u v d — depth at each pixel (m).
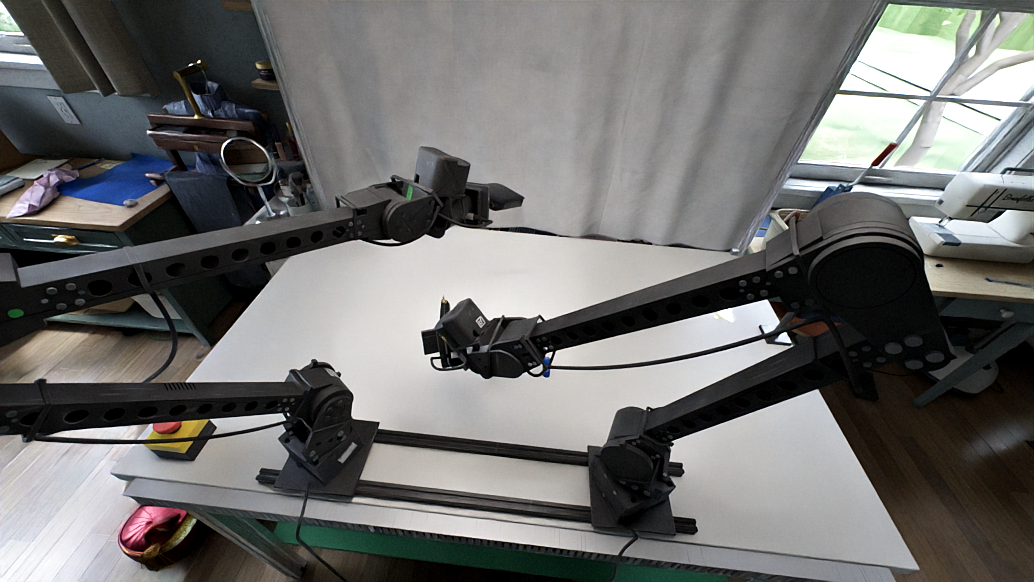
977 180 1.383
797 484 0.732
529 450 0.739
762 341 0.993
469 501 0.665
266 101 1.614
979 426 1.846
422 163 0.548
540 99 1.035
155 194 1.626
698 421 0.485
